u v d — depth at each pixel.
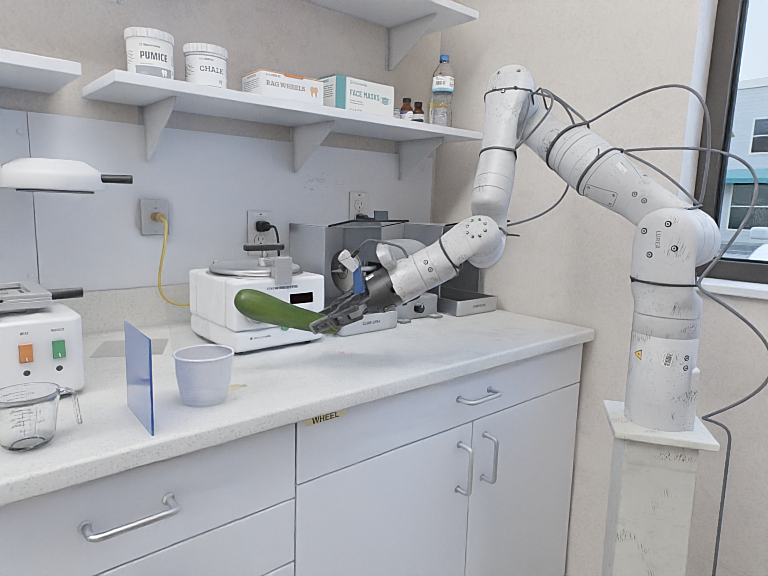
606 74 1.353
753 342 1.159
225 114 1.267
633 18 1.296
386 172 1.668
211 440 0.734
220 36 1.289
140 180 1.207
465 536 1.197
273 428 0.797
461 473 1.158
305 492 0.889
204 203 1.307
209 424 0.740
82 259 1.152
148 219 1.214
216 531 0.791
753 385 1.165
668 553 0.832
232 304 1.038
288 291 1.108
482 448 1.196
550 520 1.438
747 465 1.186
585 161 0.893
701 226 0.772
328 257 1.463
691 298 0.776
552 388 1.358
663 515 0.826
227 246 1.360
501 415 1.228
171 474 0.735
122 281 1.210
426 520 1.102
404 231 1.630
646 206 0.870
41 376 0.791
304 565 0.908
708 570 1.263
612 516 0.891
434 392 1.067
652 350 0.808
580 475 1.491
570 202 1.451
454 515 1.161
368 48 1.573
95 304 1.171
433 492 1.105
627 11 1.305
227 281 1.051
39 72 0.898
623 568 0.853
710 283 1.196
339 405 0.873
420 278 0.932
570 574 1.539
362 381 0.935
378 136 1.587
